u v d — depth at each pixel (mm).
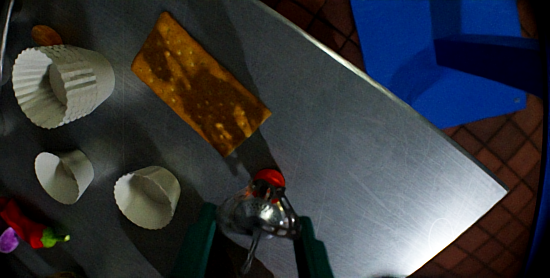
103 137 266
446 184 218
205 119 232
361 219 245
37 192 324
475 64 691
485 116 993
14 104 277
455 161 210
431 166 215
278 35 201
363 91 204
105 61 228
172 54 217
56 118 207
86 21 224
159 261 320
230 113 226
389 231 245
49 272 400
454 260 1277
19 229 321
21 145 298
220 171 254
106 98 241
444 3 884
